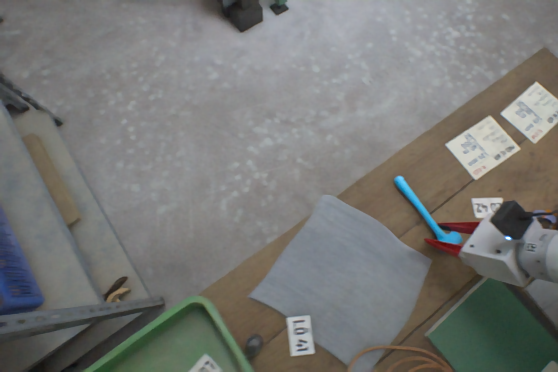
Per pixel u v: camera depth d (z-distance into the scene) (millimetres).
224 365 591
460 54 1870
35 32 1838
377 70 1820
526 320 618
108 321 1266
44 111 1541
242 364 541
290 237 669
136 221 1520
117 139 1647
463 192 709
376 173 718
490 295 630
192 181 1589
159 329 584
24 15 1873
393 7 1965
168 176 1593
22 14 1875
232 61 1813
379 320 623
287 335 611
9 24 1851
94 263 1332
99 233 1370
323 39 1877
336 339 610
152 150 1634
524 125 765
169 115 1697
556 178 725
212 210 1546
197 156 1630
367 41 1881
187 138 1659
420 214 691
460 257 560
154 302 1302
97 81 1750
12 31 1836
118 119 1682
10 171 1039
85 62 1785
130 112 1697
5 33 1831
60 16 1878
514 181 721
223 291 632
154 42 1839
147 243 1490
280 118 1709
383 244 668
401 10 1960
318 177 1612
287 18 1918
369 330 617
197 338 603
